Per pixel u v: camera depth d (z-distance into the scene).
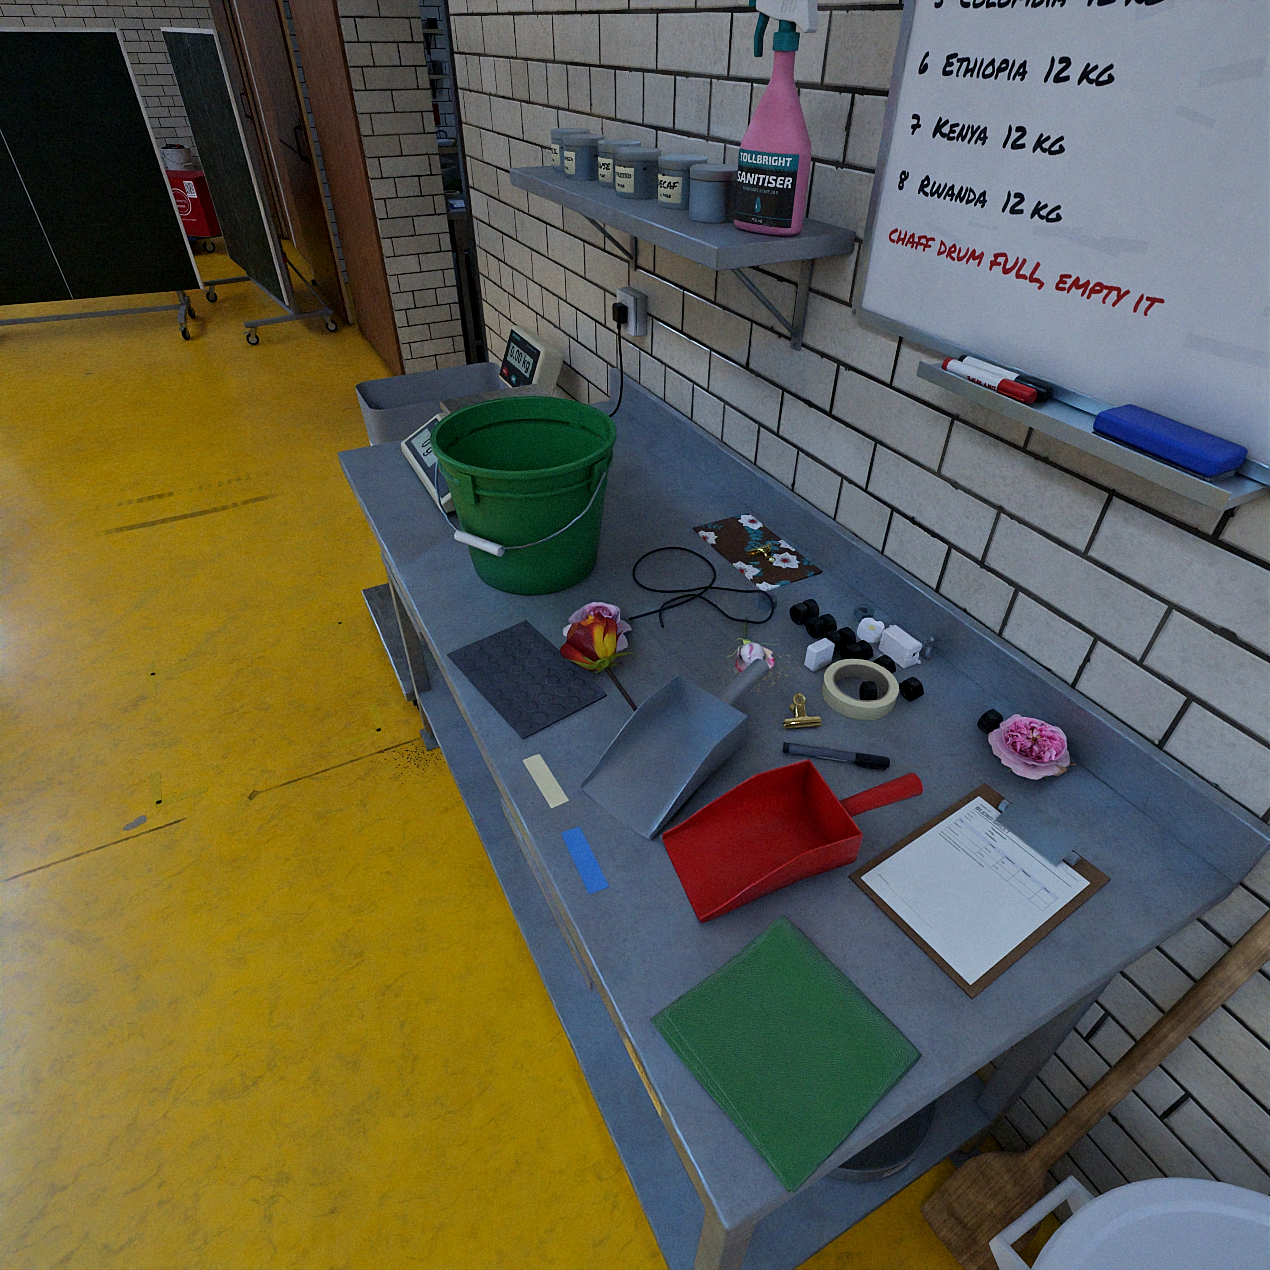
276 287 4.883
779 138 1.008
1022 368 0.928
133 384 4.432
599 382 2.056
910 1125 1.279
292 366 4.686
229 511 3.292
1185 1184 0.801
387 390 2.642
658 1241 1.168
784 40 0.958
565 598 1.279
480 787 1.857
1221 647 0.828
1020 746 0.989
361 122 3.591
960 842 0.897
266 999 1.649
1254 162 0.673
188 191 6.517
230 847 1.952
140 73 7.574
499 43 2.002
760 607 1.259
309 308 5.640
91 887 1.859
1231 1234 0.773
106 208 4.696
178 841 1.965
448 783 2.123
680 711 1.048
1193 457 0.729
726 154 1.322
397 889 1.861
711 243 1.040
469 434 1.305
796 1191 0.649
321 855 1.936
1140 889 0.854
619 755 0.983
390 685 2.435
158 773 2.142
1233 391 0.737
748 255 1.050
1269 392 0.712
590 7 1.568
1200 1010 0.903
